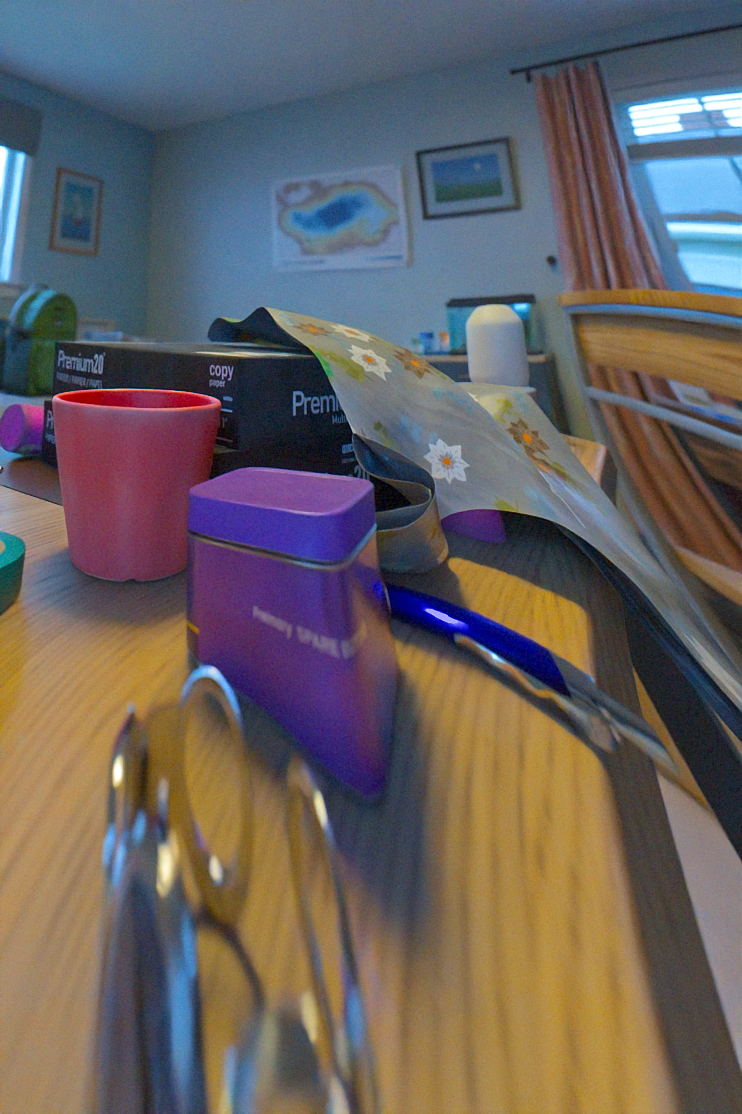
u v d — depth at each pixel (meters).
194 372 0.438
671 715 0.686
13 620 0.276
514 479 0.390
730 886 1.638
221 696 0.202
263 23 3.153
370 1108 0.164
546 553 0.402
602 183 2.817
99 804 0.210
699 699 0.679
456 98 3.499
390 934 0.203
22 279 3.649
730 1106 0.239
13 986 0.190
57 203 3.964
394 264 3.410
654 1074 0.212
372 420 0.408
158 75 3.853
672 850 0.294
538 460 0.528
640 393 2.471
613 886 0.239
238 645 0.241
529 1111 0.195
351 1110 0.159
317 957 0.184
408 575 0.335
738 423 2.121
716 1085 0.236
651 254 2.606
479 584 0.342
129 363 0.510
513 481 0.389
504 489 0.384
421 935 0.205
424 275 3.307
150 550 0.310
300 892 0.186
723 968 1.502
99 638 0.263
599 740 0.277
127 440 0.322
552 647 0.315
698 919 1.544
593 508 0.500
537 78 3.085
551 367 2.679
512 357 0.755
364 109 3.853
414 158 3.551
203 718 0.231
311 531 0.239
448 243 3.279
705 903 1.577
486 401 0.594
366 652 0.236
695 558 1.434
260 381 0.409
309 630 0.230
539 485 0.394
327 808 0.217
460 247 3.231
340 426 0.439
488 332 0.776
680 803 1.736
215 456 0.374
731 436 1.271
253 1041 0.154
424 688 0.263
